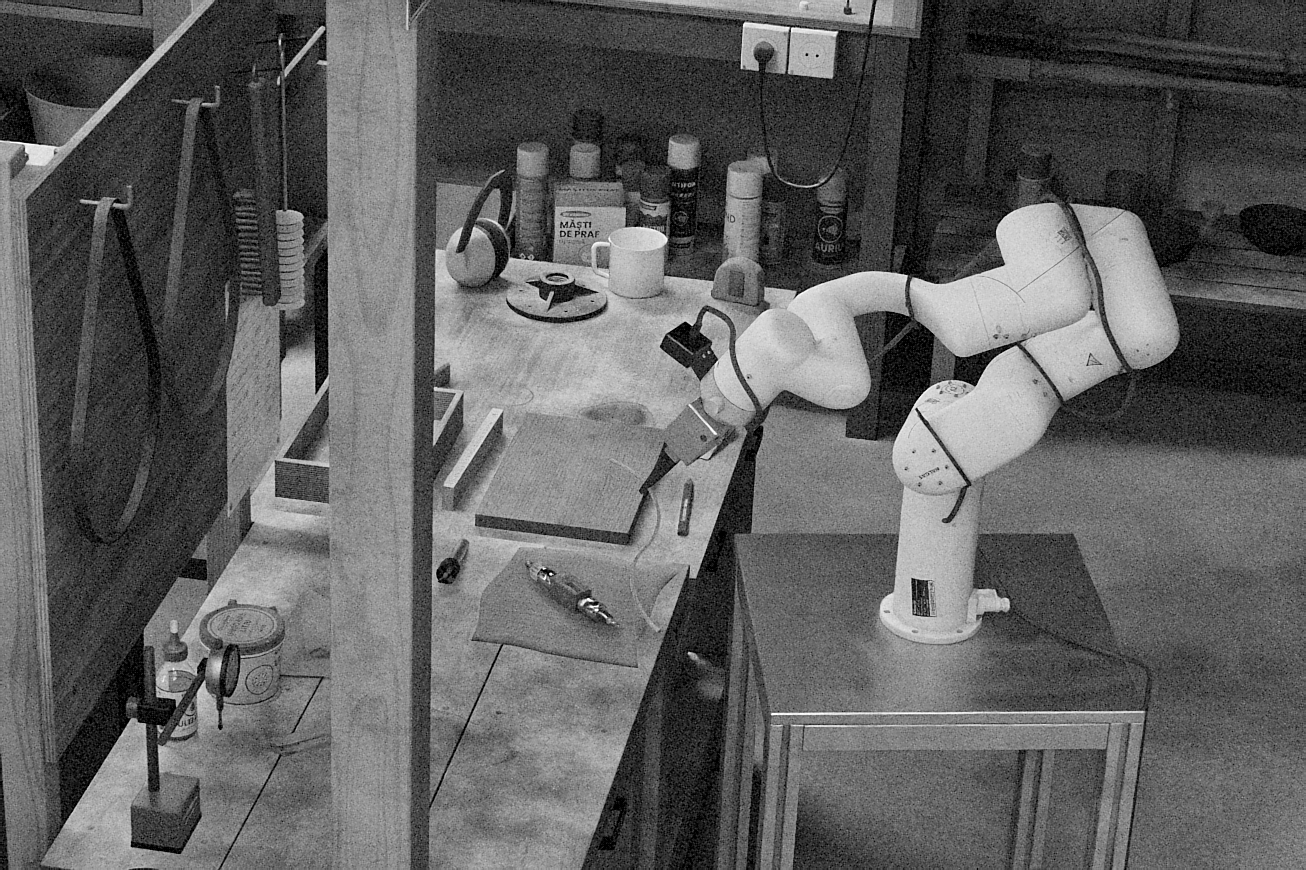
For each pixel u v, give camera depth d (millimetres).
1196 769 5038
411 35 2628
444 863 3252
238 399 3646
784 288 6157
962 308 3420
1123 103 6236
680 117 6443
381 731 2953
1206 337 6454
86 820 3293
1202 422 6160
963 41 6260
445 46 6466
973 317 3419
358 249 2728
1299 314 5848
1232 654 5367
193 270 3411
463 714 3510
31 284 2909
